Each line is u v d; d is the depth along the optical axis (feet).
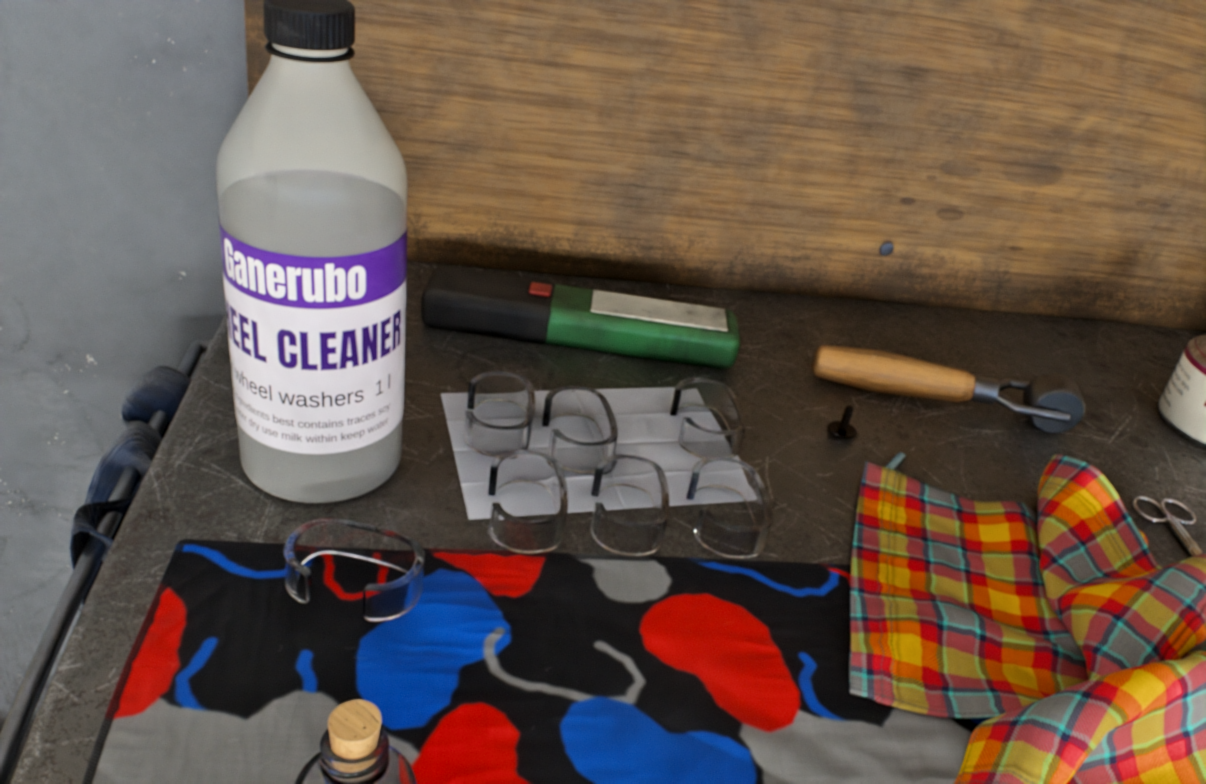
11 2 2.160
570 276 2.601
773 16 2.272
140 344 2.704
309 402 1.552
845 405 2.229
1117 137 2.521
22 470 2.901
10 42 2.212
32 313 2.617
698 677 1.472
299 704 1.333
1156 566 1.793
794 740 1.399
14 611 3.215
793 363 2.365
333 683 1.371
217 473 1.718
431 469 1.811
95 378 2.750
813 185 2.520
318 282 1.438
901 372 2.234
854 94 2.395
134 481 2.046
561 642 1.493
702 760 1.348
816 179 2.511
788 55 2.326
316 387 1.538
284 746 1.275
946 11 2.300
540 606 1.550
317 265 1.422
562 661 1.462
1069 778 1.310
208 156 2.428
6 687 3.419
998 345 2.611
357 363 1.545
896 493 1.932
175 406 2.260
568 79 2.308
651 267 2.607
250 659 1.385
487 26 2.224
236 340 1.540
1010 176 2.558
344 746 0.914
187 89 2.331
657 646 1.514
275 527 1.623
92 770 1.198
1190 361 2.284
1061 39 2.360
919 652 1.556
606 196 2.482
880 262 2.667
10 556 3.082
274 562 1.551
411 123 2.332
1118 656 1.492
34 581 3.149
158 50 2.272
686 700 1.432
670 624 1.557
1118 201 2.628
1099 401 2.424
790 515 1.850
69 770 1.194
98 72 2.283
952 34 2.333
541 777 1.291
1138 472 2.165
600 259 2.580
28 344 2.668
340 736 0.912
